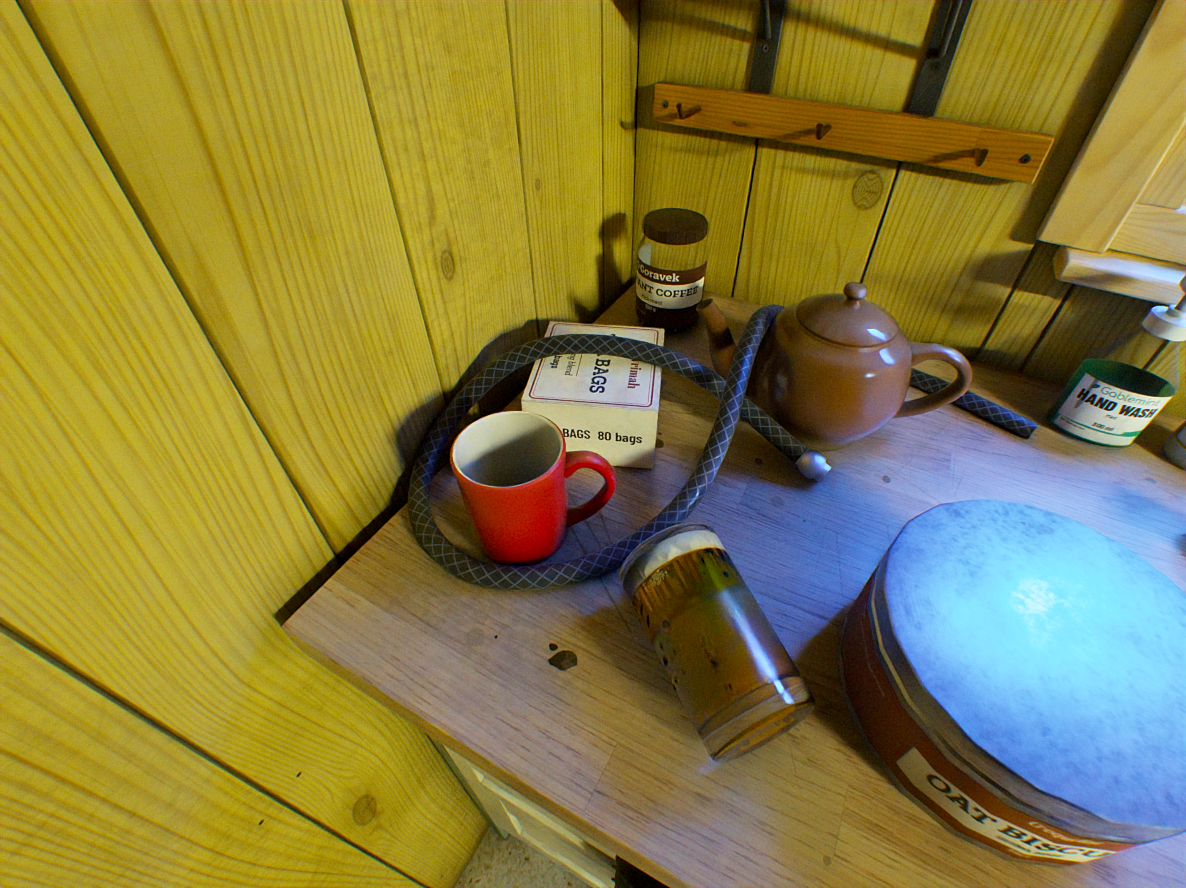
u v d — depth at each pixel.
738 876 0.284
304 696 0.457
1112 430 0.508
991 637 0.289
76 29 0.208
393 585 0.409
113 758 0.320
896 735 0.300
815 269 0.654
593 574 0.405
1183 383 0.544
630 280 0.787
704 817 0.304
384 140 0.352
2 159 0.202
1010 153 0.485
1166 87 0.415
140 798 0.345
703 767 0.322
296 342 0.344
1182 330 0.442
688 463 0.505
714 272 0.718
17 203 0.210
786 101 0.544
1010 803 0.252
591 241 0.646
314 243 0.333
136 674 0.317
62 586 0.268
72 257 0.231
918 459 0.512
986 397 0.582
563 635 0.382
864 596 0.351
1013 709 0.262
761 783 0.316
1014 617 0.297
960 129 0.492
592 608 0.397
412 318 0.429
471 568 0.400
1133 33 0.415
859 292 0.443
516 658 0.370
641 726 0.339
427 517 0.434
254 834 0.453
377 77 0.332
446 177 0.411
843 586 0.413
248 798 0.434
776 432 0.483
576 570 0.401
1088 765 0.243
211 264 0.283
